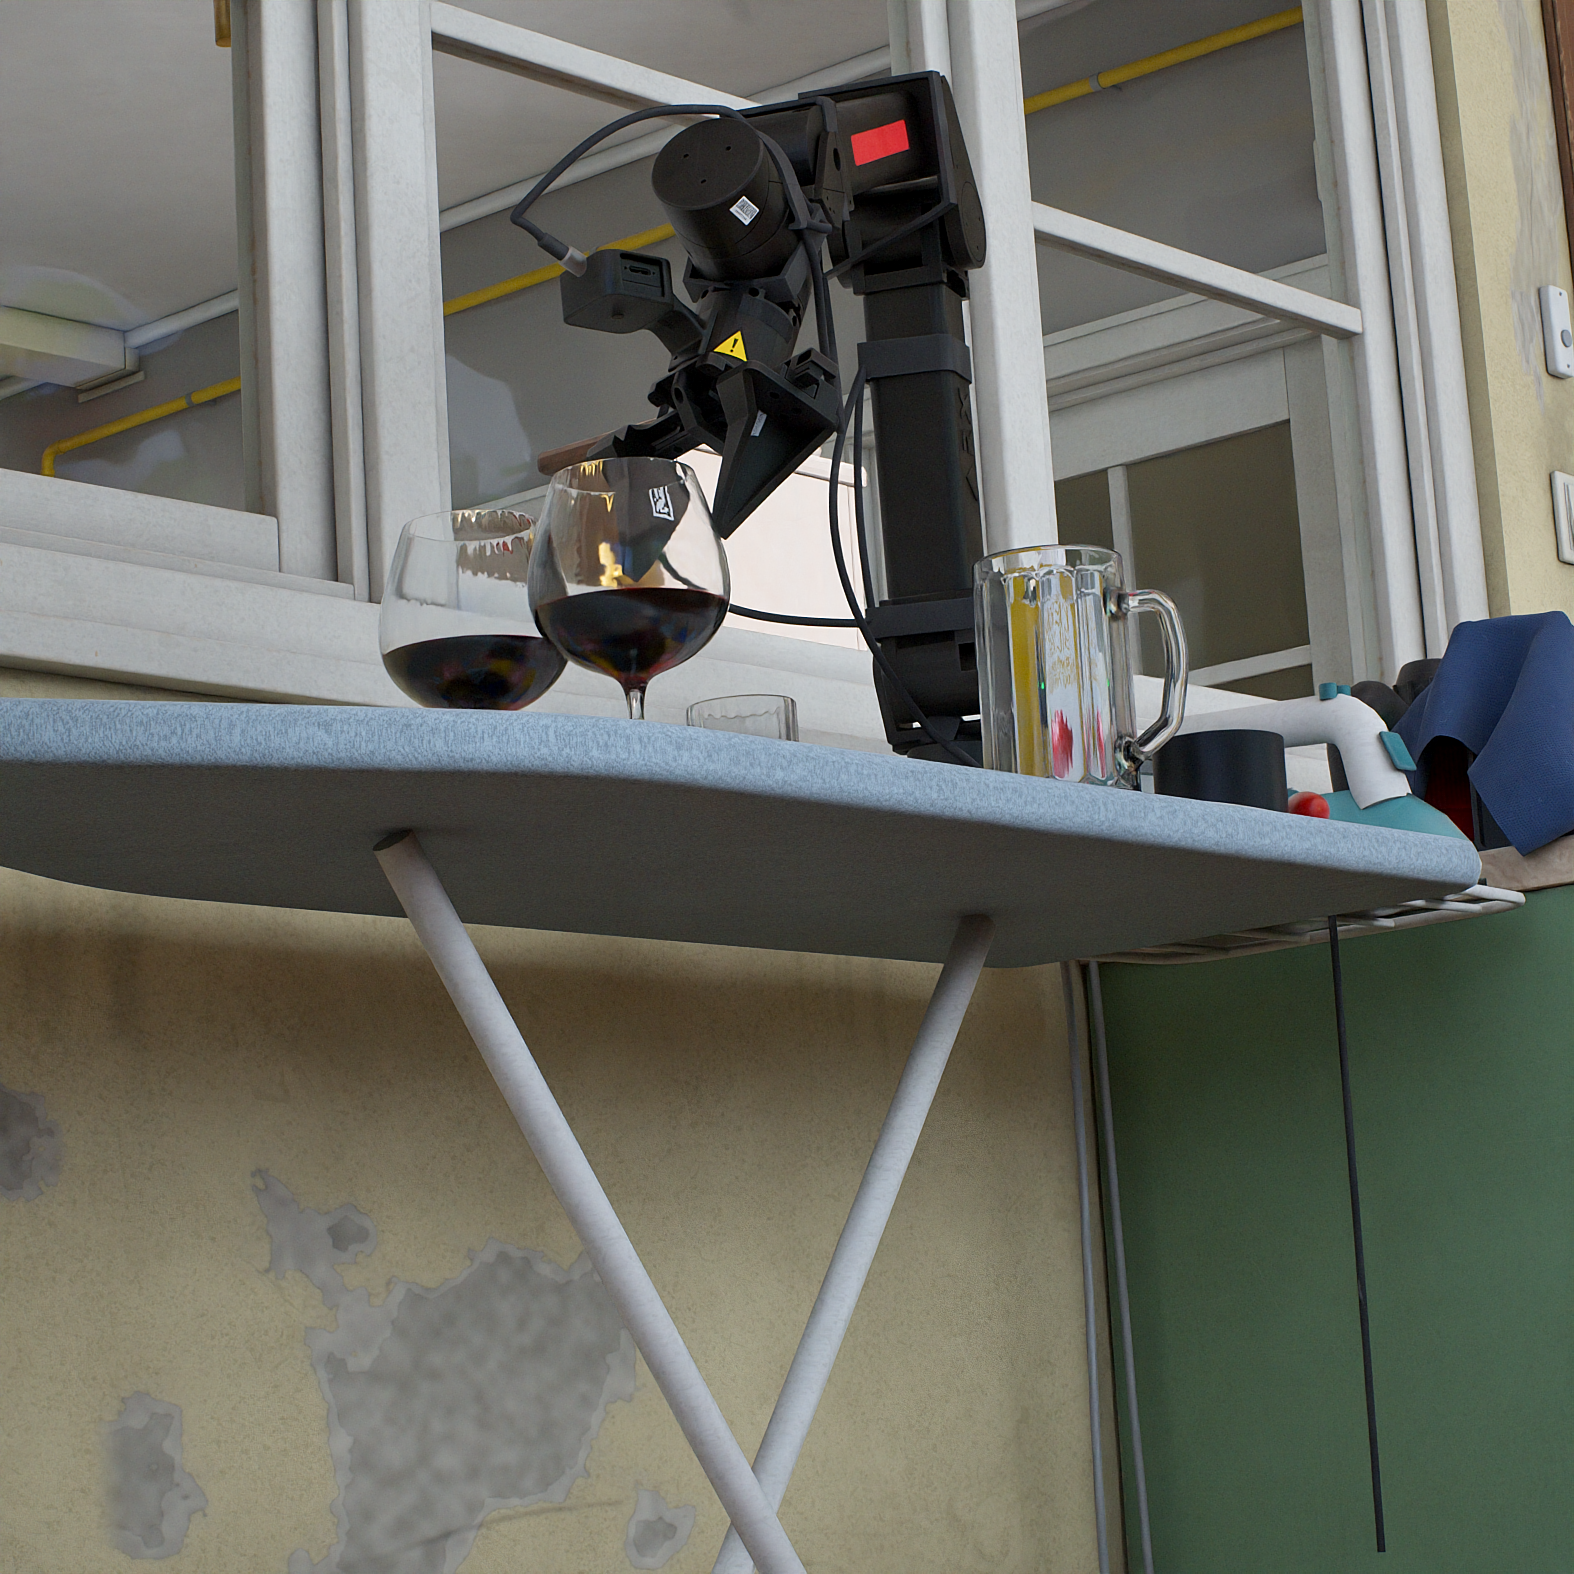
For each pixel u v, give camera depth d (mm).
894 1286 2527
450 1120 2251
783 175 2010
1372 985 2571
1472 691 2559
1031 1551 2592
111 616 2142
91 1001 2064
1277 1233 2604
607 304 1971
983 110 2844
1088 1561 2637
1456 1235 2511
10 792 1694
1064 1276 2665
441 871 1991
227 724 1672
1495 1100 2500
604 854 1970
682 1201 2388
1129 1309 2681
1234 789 2196
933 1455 2531
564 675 2412
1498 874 2504
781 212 2005
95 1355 2028
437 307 2408
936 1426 2537
